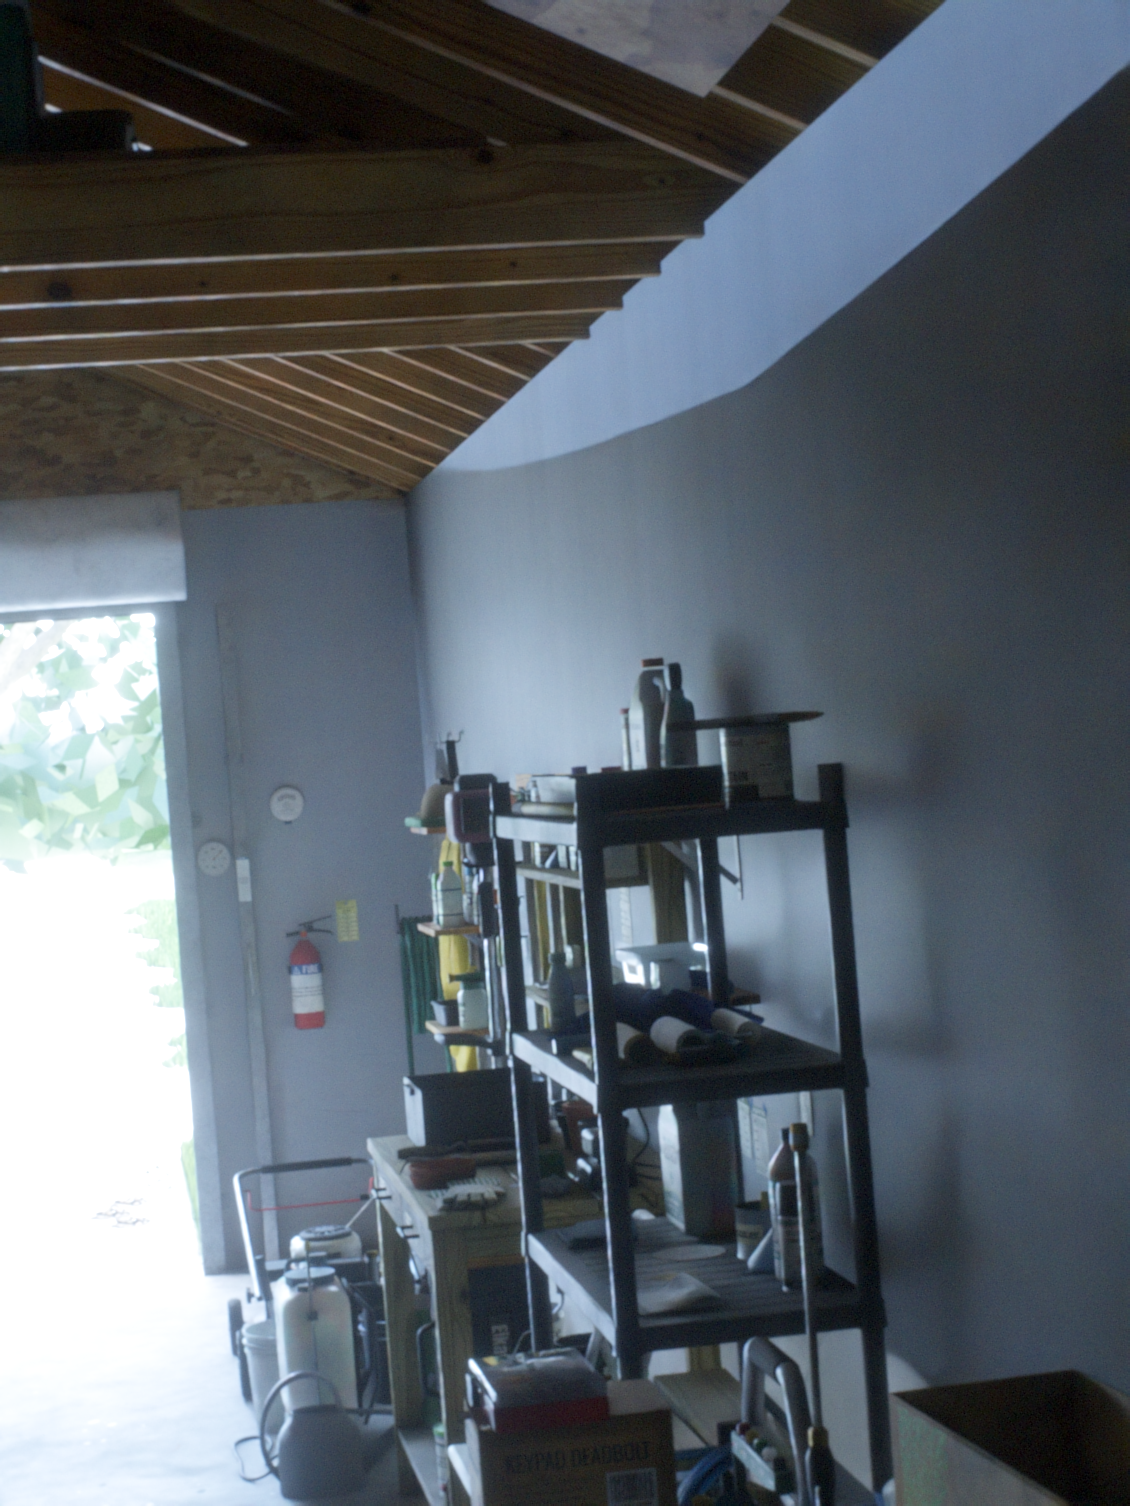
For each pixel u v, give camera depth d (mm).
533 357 7254
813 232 4472
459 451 8713
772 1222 4477
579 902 6913
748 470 5021
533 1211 5077
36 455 10046
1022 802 3676
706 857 5140
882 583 4239
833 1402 4925
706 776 4721
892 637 4208
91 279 5423
